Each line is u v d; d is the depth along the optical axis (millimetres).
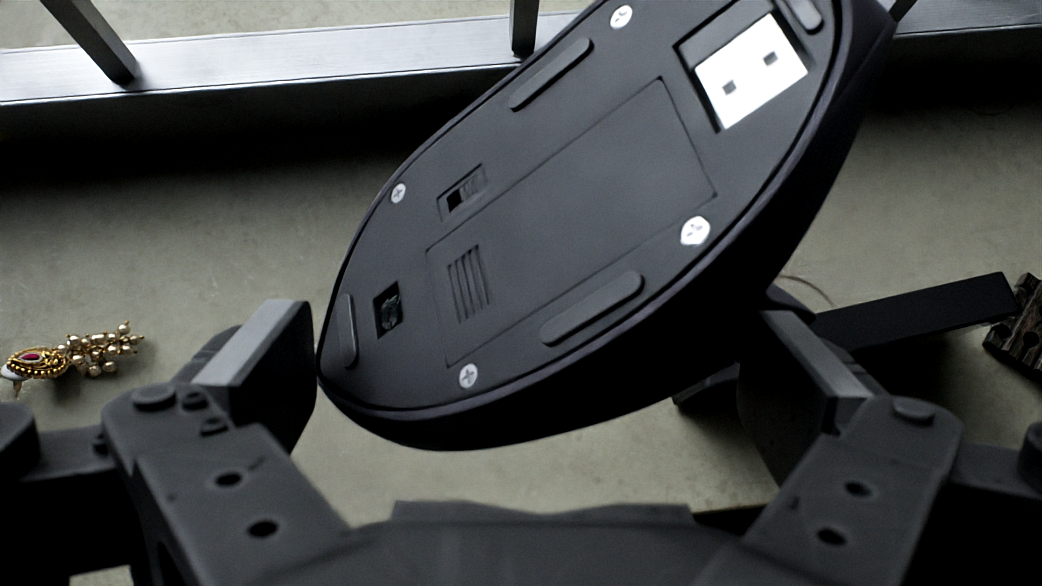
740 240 97
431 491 385
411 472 387
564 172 119
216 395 102
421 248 136
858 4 97
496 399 113
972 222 441
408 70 385
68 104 372
